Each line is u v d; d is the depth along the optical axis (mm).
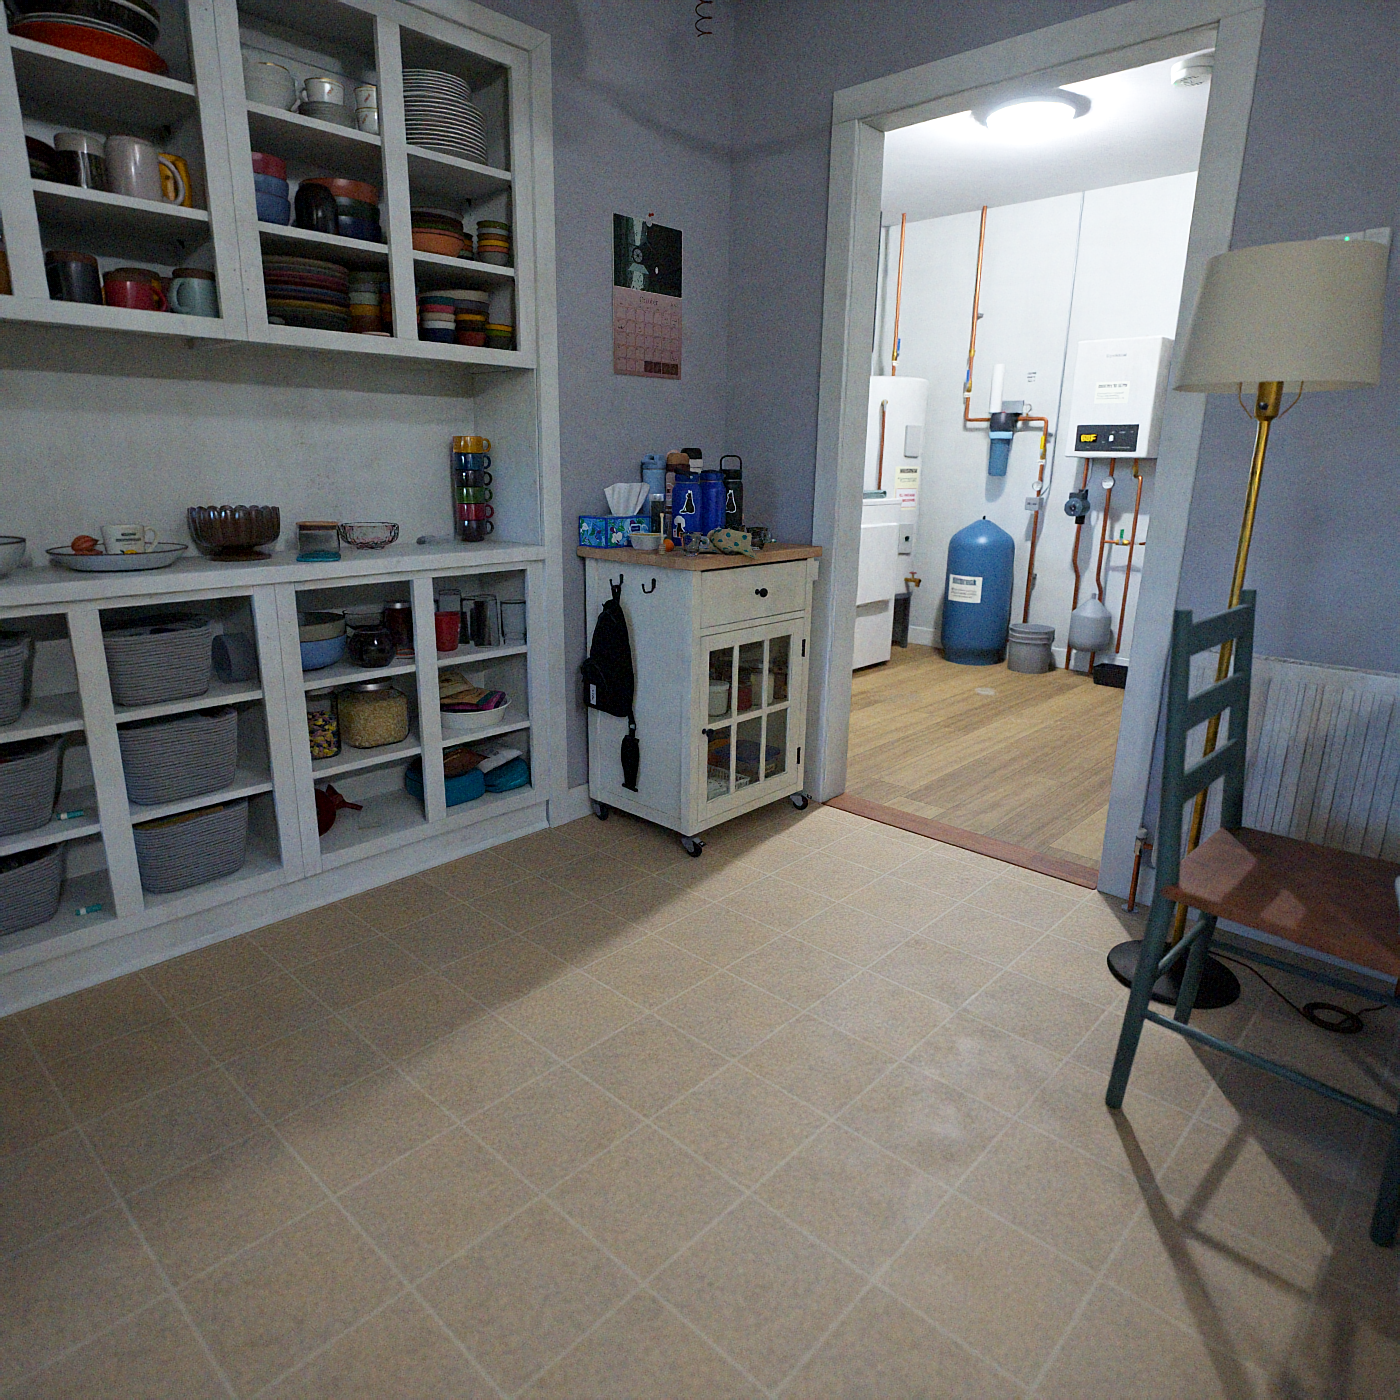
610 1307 1245
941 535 5503
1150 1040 1837
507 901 2370
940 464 5426
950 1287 1283
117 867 1962
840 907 2363
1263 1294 1278
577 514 2698
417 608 2369
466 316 2340
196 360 2160
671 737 2608
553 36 2349
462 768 2626
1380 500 1921
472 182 2377
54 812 1994
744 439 3041
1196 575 2185
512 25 2243
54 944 1902
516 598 2724
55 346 1960
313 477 2412
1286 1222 1400
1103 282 4644
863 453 2868
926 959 2123
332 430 2425
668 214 2736
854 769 3412
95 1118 1583
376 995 1953
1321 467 1980
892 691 4564
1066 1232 1377
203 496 2227
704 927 2253
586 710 2871
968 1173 1488
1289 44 1889
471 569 2465
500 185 2400
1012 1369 1168
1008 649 5083
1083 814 3008
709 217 2858
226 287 1906
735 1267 1310
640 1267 1307
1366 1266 1325
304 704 2196
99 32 1693
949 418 5336
